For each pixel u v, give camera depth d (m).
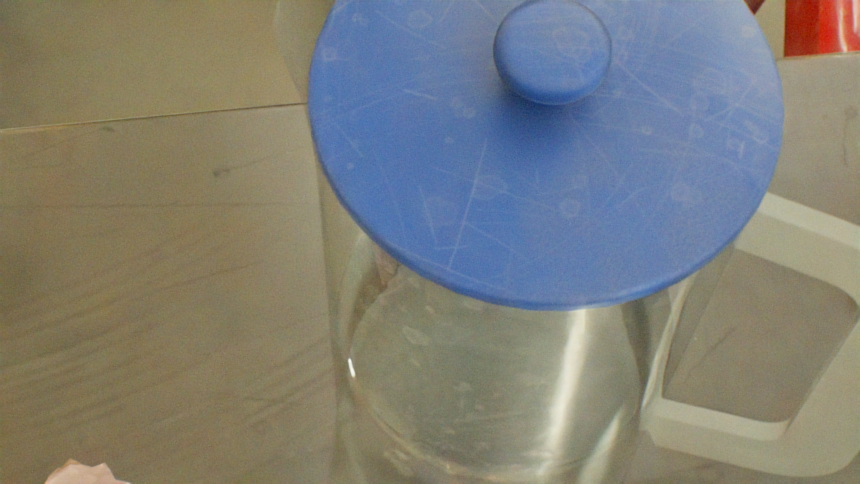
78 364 0.668
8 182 0.702
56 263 0.686
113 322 0.675
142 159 0.705
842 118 0.709
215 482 0.646
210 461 0.650
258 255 0.686
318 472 0.647
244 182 0.700
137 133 0.710
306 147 0.707
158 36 1.637
